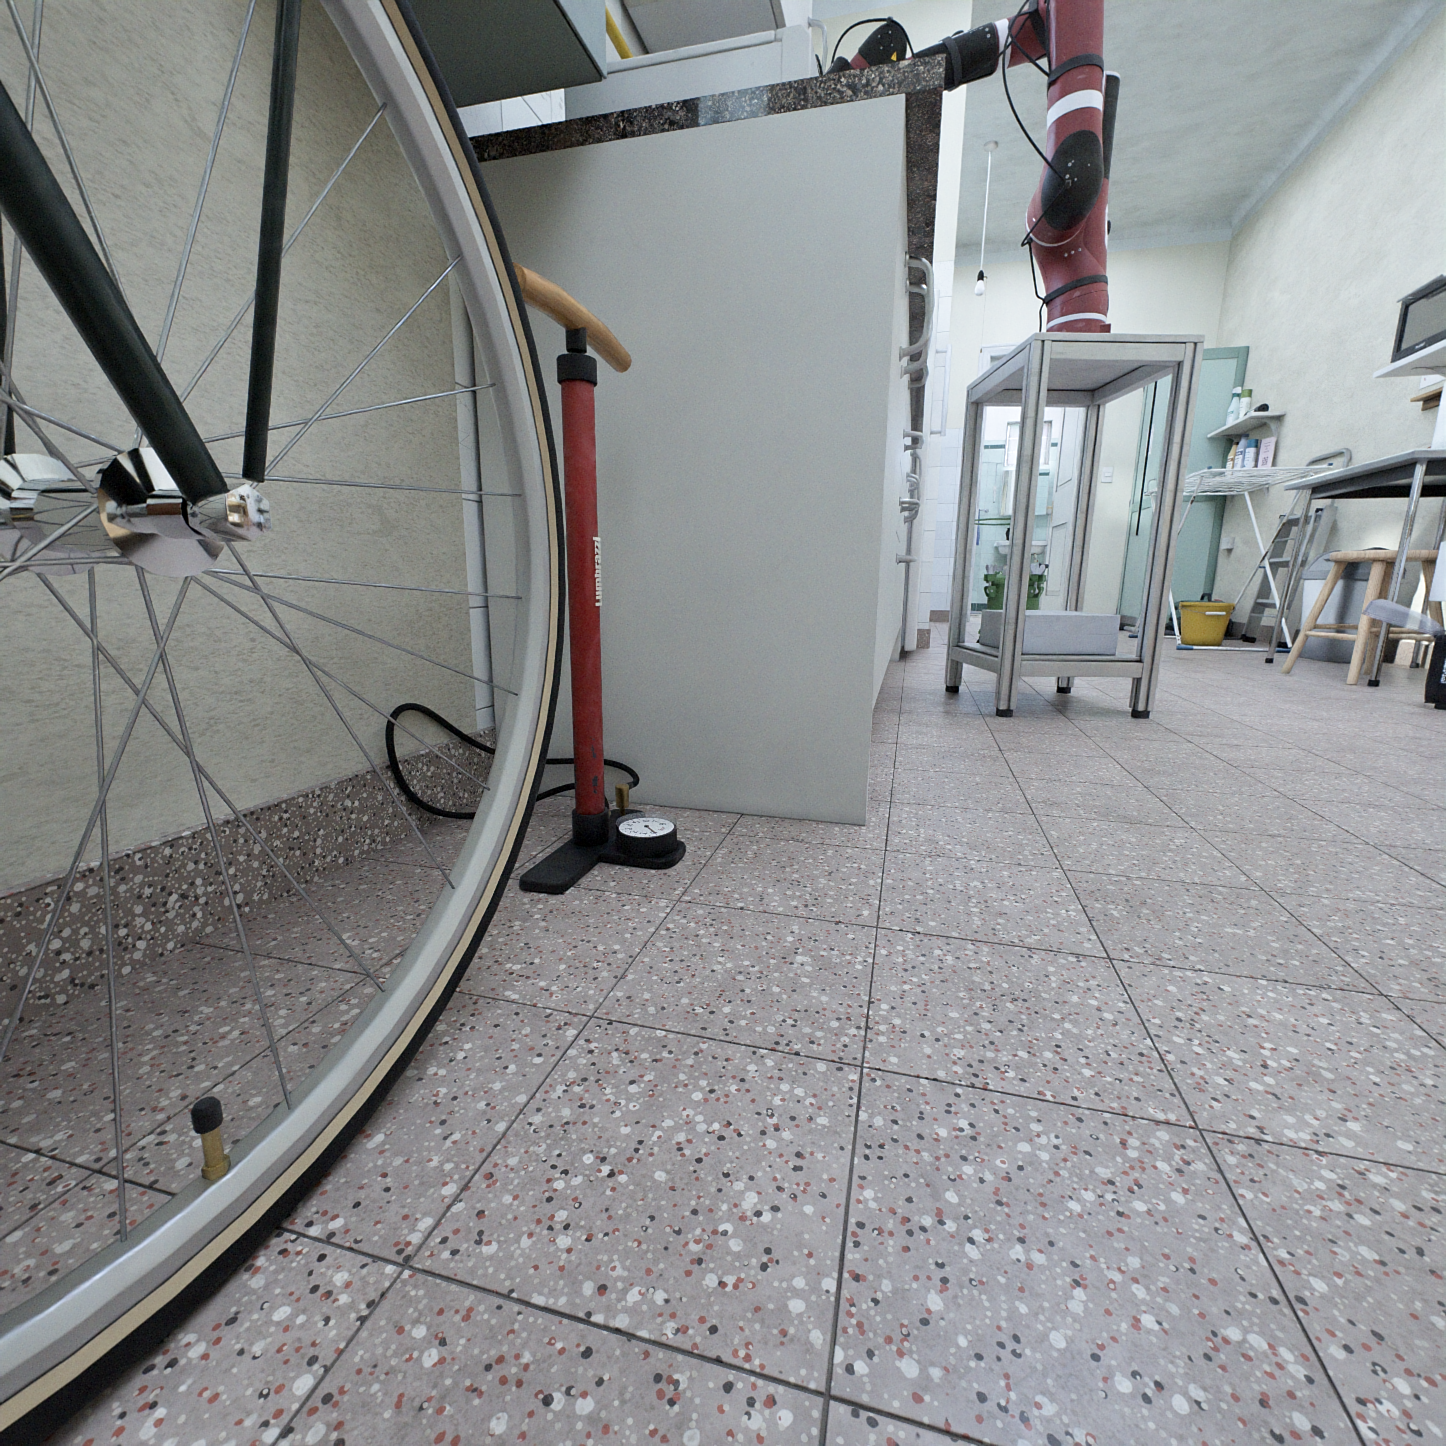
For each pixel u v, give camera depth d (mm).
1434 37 3066
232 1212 318
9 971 489
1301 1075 463
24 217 190
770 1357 291
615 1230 347
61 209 194
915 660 2959
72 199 505
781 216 813
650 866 781
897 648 2908
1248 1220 356
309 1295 314
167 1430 264
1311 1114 429
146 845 575
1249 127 4015
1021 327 5496
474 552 992
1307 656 3208
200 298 598
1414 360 2538
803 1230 348
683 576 927
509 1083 447
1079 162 1456
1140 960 603
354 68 738
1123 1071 465
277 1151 342
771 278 829
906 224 993
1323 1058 480
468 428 961
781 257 821
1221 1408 274
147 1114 418
